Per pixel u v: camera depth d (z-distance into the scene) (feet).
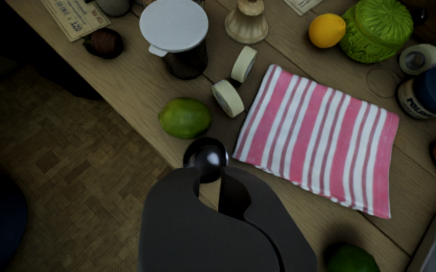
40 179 2.812
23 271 2.469
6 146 2.888
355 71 1.172
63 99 3.214
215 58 1.072
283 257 0.228
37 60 2.124
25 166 2.839
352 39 1.079
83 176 2.895
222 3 1.206
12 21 1.724
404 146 1.051
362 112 1.020
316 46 1.151
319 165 0.913
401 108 1.125
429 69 1.015
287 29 1.208
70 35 0.993
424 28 1.228
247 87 1.040
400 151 1.038
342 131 0.993
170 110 0.769
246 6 0.982
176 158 0.877
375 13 1.004
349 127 1.007
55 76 2.403
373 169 0.931
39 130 3.017
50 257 2.548
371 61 1.131
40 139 2.978
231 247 0.234
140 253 0.215
